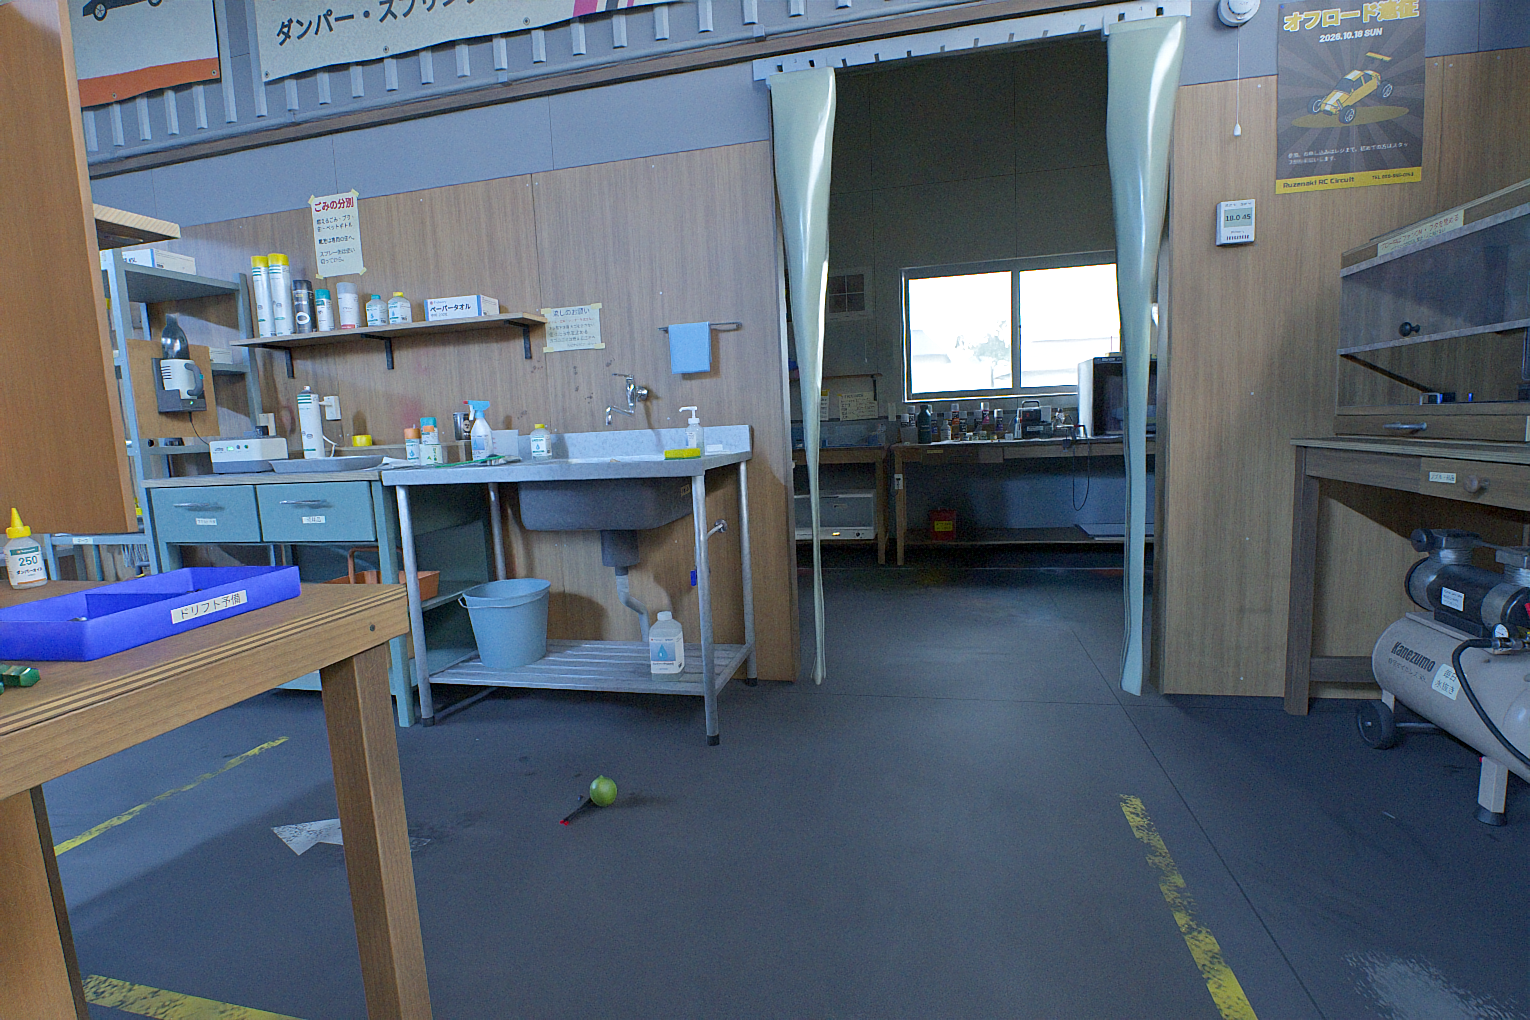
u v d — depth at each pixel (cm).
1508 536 196.1
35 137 76.9
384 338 263.8
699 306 239.6
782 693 239.0
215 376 288.5
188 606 56.6
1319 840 143.7
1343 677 199.0
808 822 160.8
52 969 90.5
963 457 423.0
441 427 267.7
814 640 295.5
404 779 189.3
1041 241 449.7
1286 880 132.2
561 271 248.9
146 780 193.6
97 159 281.6
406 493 215.4
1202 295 205.8
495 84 240.9
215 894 142.4
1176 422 211.7
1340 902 125.3
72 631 48.8
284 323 264.3
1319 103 192.9
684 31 228.9
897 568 429.4
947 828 155.7
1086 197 440.6
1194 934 119.9
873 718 215.5
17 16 75.4
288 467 228.0
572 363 252.5
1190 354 208.5
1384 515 202.5
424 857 153.2
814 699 232.5
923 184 460.9
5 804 86.5
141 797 184.0
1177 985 109.4
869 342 481.5
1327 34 190.4
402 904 70.8
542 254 249.7
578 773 188.9
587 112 239.5
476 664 236.2
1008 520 476.3
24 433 82.9
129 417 237.8
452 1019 109.5
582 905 135.5
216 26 266.0
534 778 187.1
